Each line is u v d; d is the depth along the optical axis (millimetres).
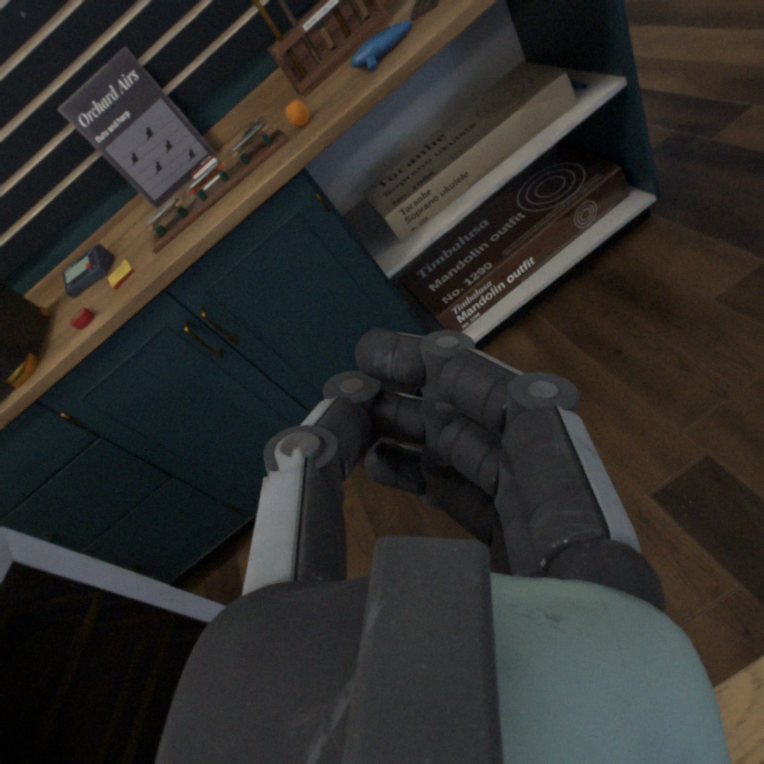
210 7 1251
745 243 1362
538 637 68
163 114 1309
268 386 1360
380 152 1594
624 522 92
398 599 56
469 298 1531
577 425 115
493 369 134
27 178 1316
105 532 1446
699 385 1214
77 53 1214
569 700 63
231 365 1283
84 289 1320
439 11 1070
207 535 1597
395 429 165
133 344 1161
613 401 1310
